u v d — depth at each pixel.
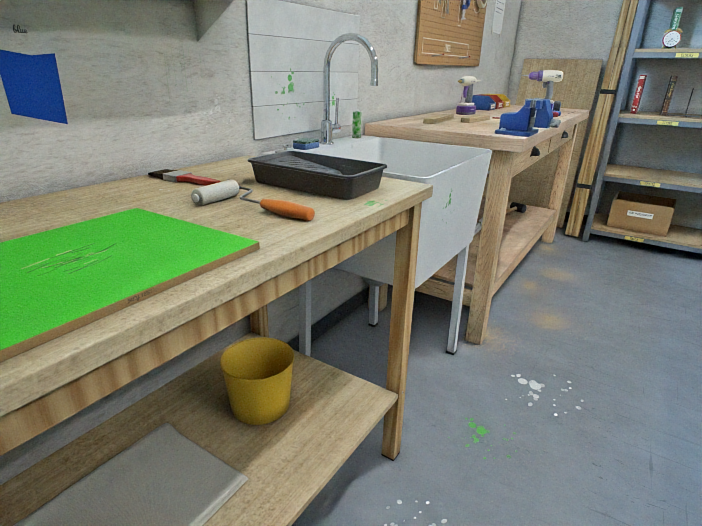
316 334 2.005
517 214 2.999
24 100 0.892
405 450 1.442
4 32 0.841
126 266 0.591
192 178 1.048
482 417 1.587
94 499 0.957
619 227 3.176
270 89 1.430
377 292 2.063
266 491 0.992
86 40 0.960
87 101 0.990
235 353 1.236
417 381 1.762
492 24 2.976
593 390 1.736
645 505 1.278
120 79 1.039
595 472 1.380
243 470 1.042
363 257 1.372
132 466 1.036
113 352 0.471
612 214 3.176
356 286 2.241
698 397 1.712
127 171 1.105
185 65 1.169
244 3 1.279
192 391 1.288
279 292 0.734
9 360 0.421
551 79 2.670
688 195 3.196
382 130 1.890
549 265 2.847
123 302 0.512
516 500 1.284
